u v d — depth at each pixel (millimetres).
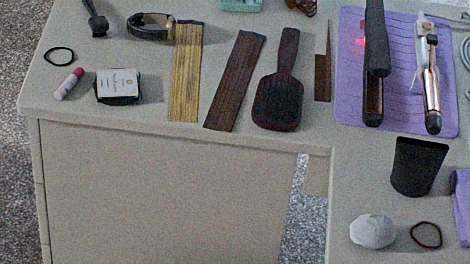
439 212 1404
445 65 1627
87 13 1651
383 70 1441
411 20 1703
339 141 1487
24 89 1512
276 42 1636
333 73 1594
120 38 1612
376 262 1332
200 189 1599
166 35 1584
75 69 1532
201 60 1590
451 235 1375
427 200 1418
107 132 1527
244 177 1567
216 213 1639
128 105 1505
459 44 1673
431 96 1489
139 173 1587
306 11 1681
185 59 1587
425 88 1510
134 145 1541
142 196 1628
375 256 1339
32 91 1510
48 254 1780
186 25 1643
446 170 1463
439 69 1618
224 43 1624
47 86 1521
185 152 1540
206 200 1618
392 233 1333
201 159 1548
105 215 1675
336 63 1609
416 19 1706
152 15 1623
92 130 1527
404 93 1570
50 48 1582
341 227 1371
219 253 1717
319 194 1577
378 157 1470
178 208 1640
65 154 1574
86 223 1697
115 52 1587
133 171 1586
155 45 1607
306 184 1563
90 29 1623
